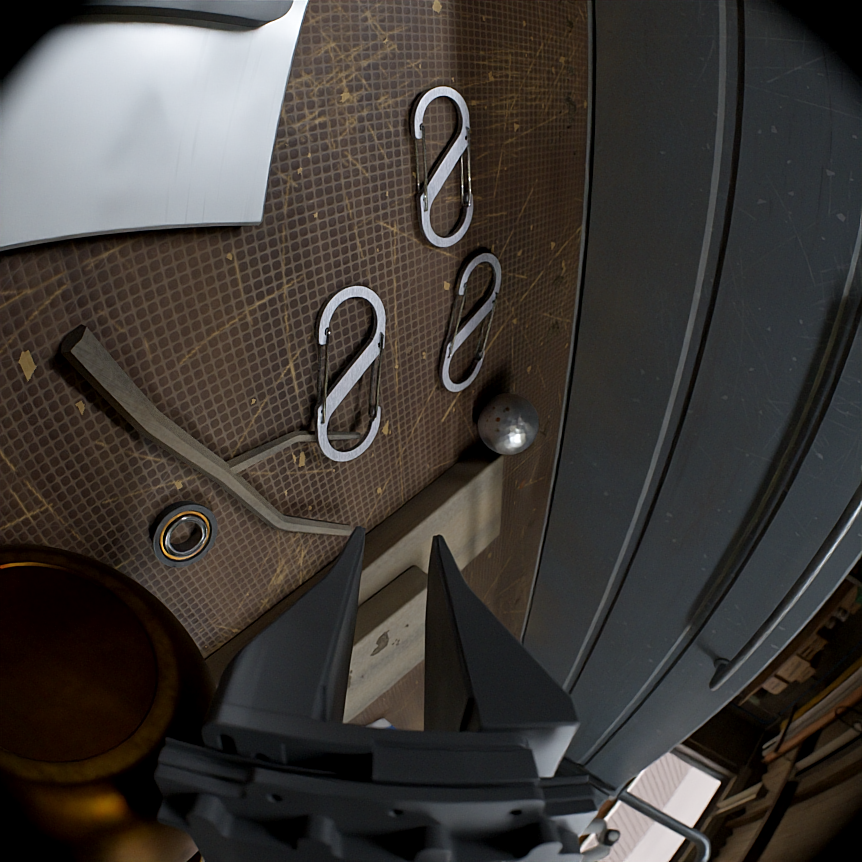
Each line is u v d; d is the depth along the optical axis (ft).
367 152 0.660
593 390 1.473
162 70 0.361
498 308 1.082
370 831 0.229
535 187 0.984
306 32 0.481
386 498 1.084
